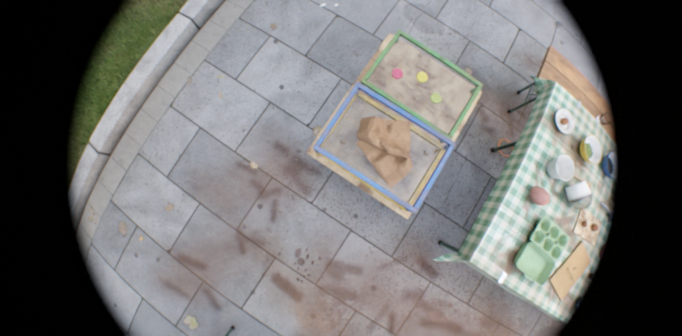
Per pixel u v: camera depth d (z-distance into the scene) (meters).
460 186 1.520
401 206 0.963
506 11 1.683
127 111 1.454
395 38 1.046
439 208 1.503
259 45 1.605
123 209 1.460
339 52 1.608
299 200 1.492
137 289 1.401
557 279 0.755
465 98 1.104
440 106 1.097
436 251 1.472
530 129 0.867
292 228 1.472
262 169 1.509
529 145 0.820
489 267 0.766
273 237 1.464
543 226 0.776
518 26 1.670
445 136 0.918
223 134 1.530
